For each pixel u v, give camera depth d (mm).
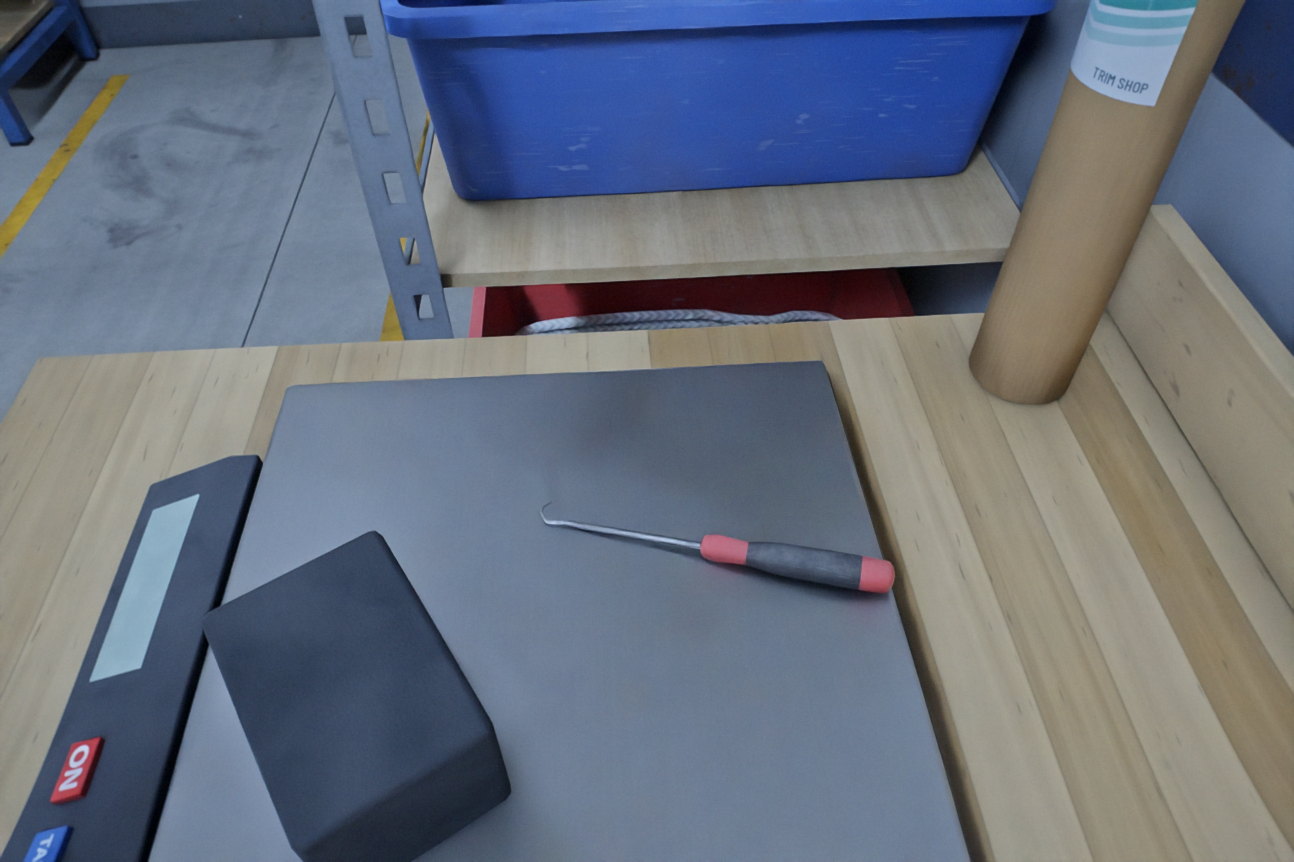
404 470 446
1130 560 457
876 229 692
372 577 333
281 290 2050
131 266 2122
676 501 430
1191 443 506
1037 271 473
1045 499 485
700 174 719
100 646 406
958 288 928
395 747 288
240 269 2106
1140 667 416
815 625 383
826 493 432
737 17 607
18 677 421
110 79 2795
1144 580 449
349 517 427
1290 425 428
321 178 2372
